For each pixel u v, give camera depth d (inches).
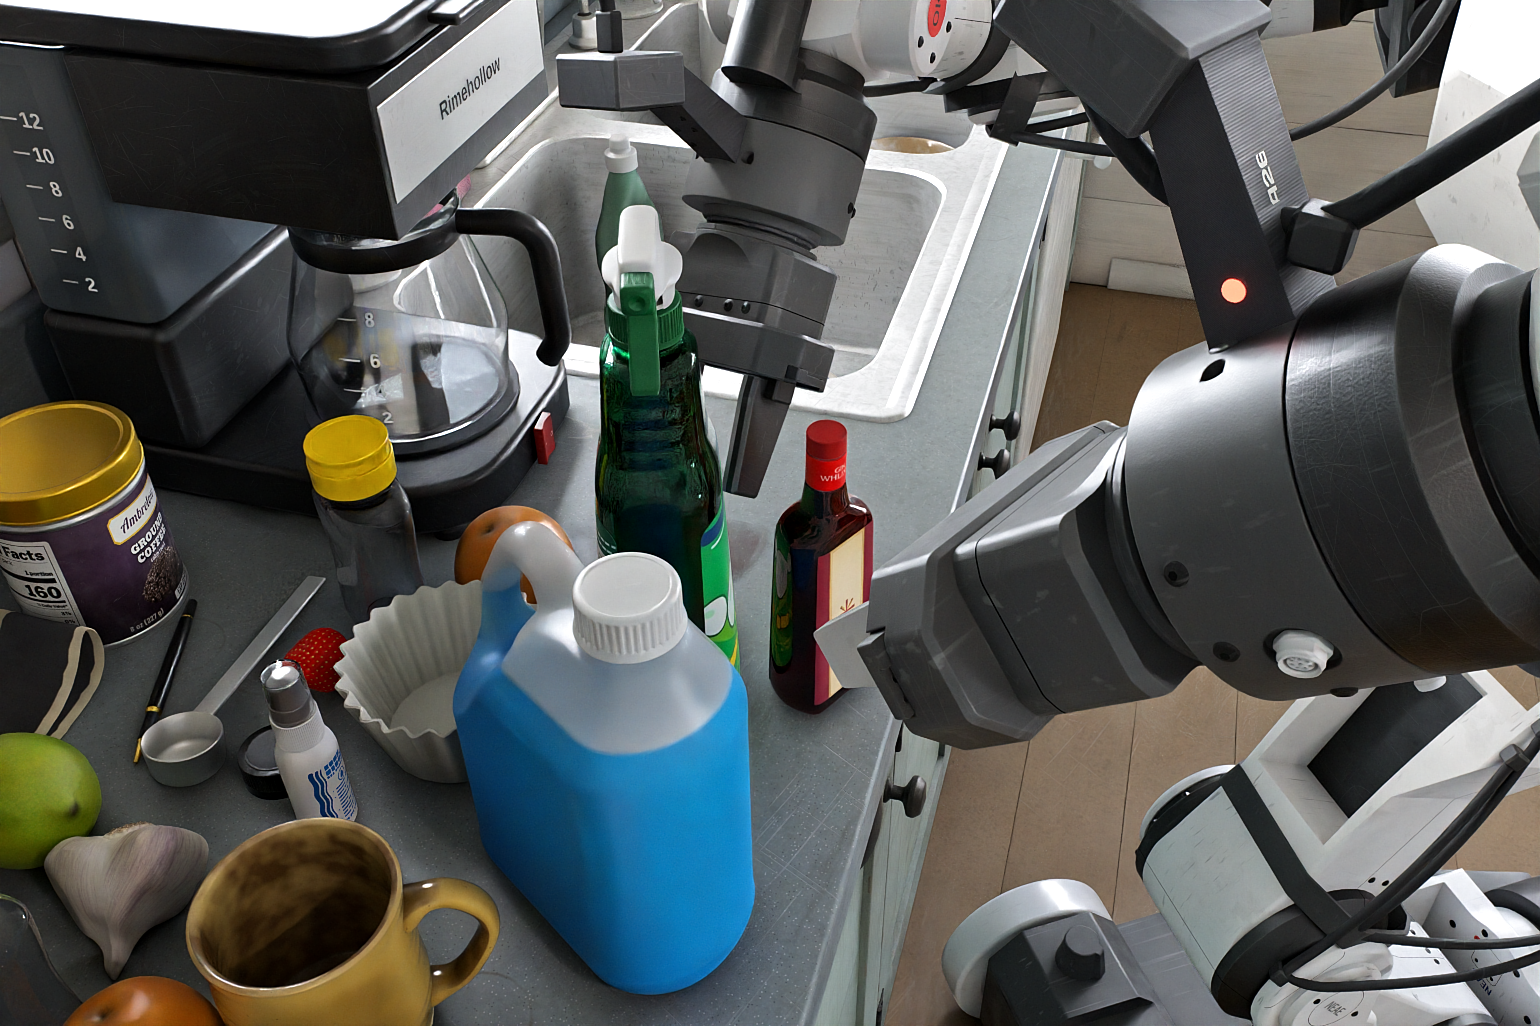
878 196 51.34
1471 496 9.96
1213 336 12.03
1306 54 98.83
